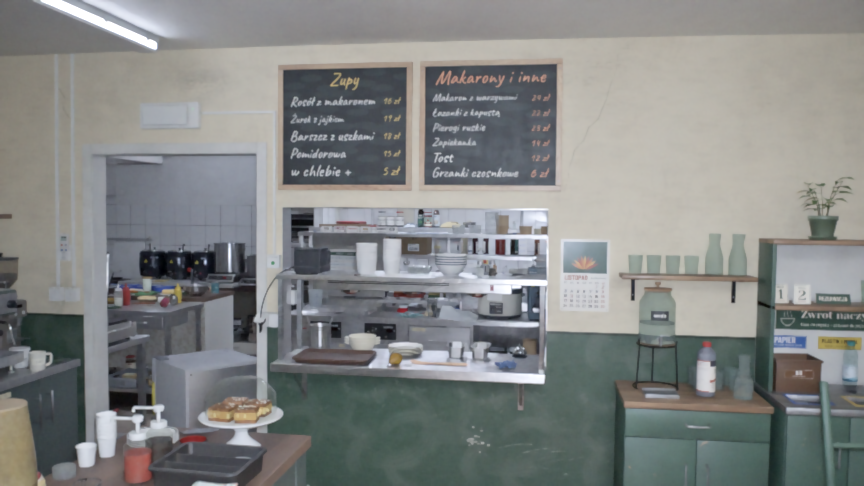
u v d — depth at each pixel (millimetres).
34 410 3650
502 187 3651
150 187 8931
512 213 8261
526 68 3617
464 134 3678
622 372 3620
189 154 3949
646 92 3546
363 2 3007
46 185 4064
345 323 5808
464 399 3748
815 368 3271
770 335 3275
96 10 3093
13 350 3693
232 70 3866
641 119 3555
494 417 3728
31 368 3649
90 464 2249
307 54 3799
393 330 5747
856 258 3410
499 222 6036
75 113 4018
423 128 3700
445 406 3765
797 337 3465
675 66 3520
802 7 2984
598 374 3638
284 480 2373
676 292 3564
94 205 4036
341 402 3850
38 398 3635
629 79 3556
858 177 3412
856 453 2987
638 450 3203
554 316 3660
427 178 3717
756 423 3121
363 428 3837
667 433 3180
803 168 3449
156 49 3594
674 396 3242
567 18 3220
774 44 3445
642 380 3606
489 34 3527
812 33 3405
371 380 3820
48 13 2886
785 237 3474
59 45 3806
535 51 3619
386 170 3748
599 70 3576
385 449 3824
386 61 3737
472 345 3911
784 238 3458
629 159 3572
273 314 3827
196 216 8849
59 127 4036
